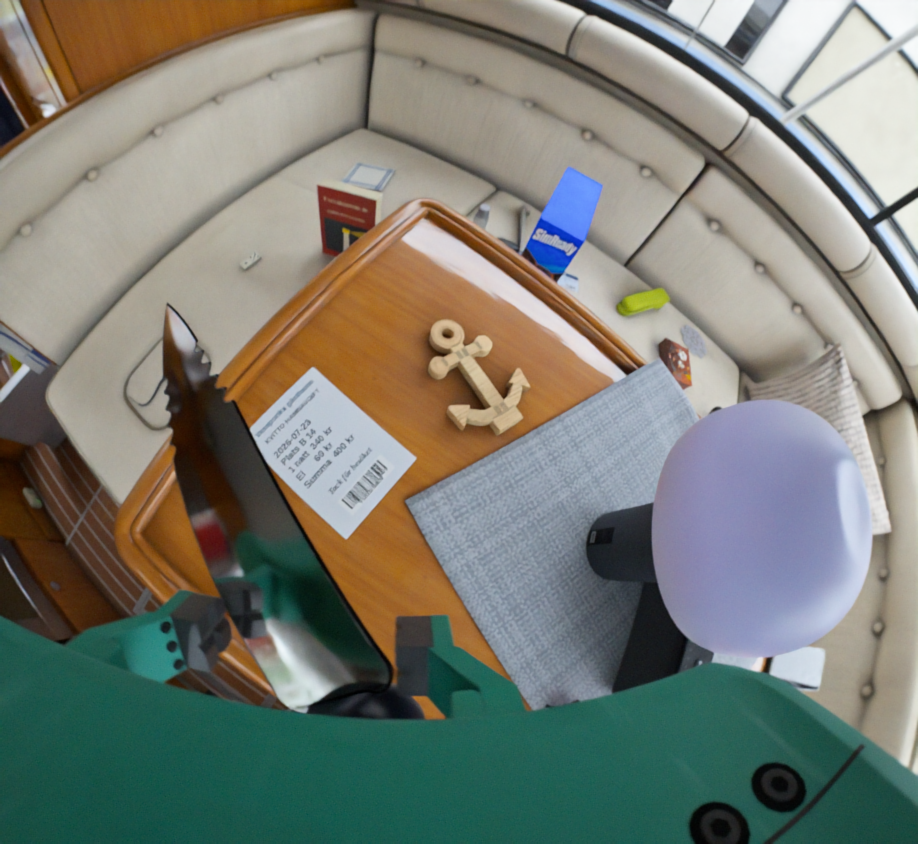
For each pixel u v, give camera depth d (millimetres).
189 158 556
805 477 130
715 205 648
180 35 375
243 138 644
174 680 807
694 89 460
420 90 789
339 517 327
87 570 875
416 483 355
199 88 447
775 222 589
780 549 126
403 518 341
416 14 622
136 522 266
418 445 368
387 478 350
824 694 441
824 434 141
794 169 451
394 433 367
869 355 592
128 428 524
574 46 511
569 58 608
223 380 331
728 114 459
